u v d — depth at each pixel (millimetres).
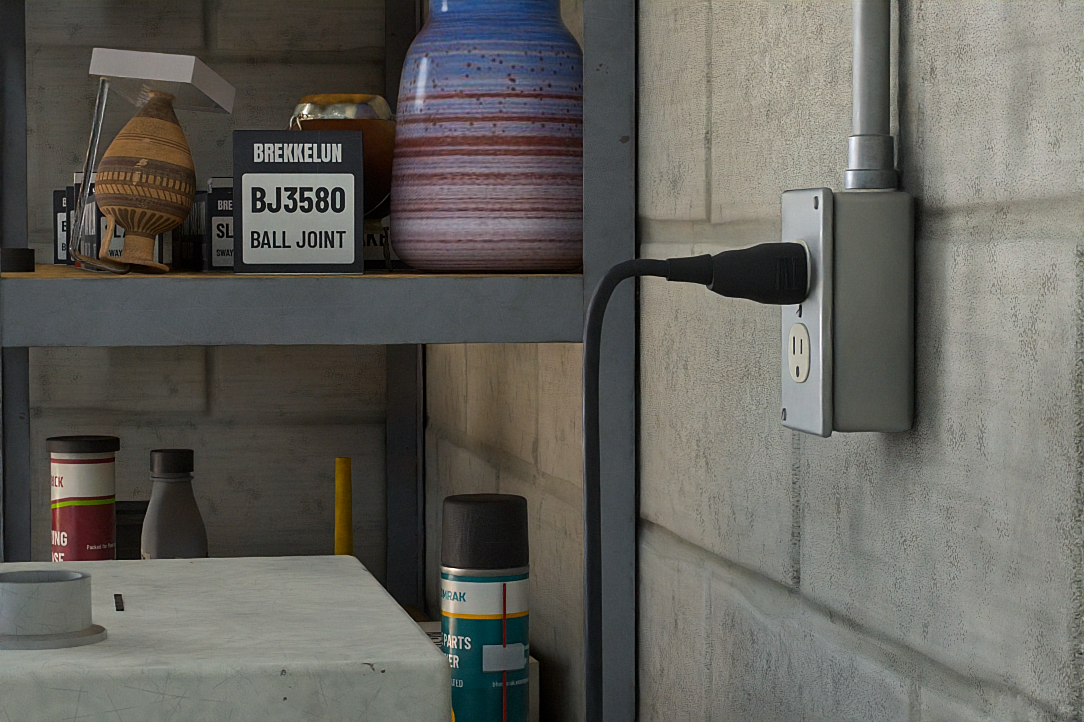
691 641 1674
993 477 1122
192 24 2965
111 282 1755
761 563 1499
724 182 1580
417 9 2915
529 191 1839
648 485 1791
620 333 1813
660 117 1746
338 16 2993
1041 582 1067
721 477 1589
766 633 1489
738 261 1222
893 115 1254
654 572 1779
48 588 1241
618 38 1804
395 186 1884
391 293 1787
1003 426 1109
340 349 3010
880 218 1211
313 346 3005
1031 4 1071
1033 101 1070
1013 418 1097
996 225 1123
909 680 1235
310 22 2988
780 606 1469
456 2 1865
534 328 1805
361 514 3024
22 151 2863
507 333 1802
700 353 1639
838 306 1210
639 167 1811
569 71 1865
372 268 2089
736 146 1550
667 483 1734
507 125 1837
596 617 1226
